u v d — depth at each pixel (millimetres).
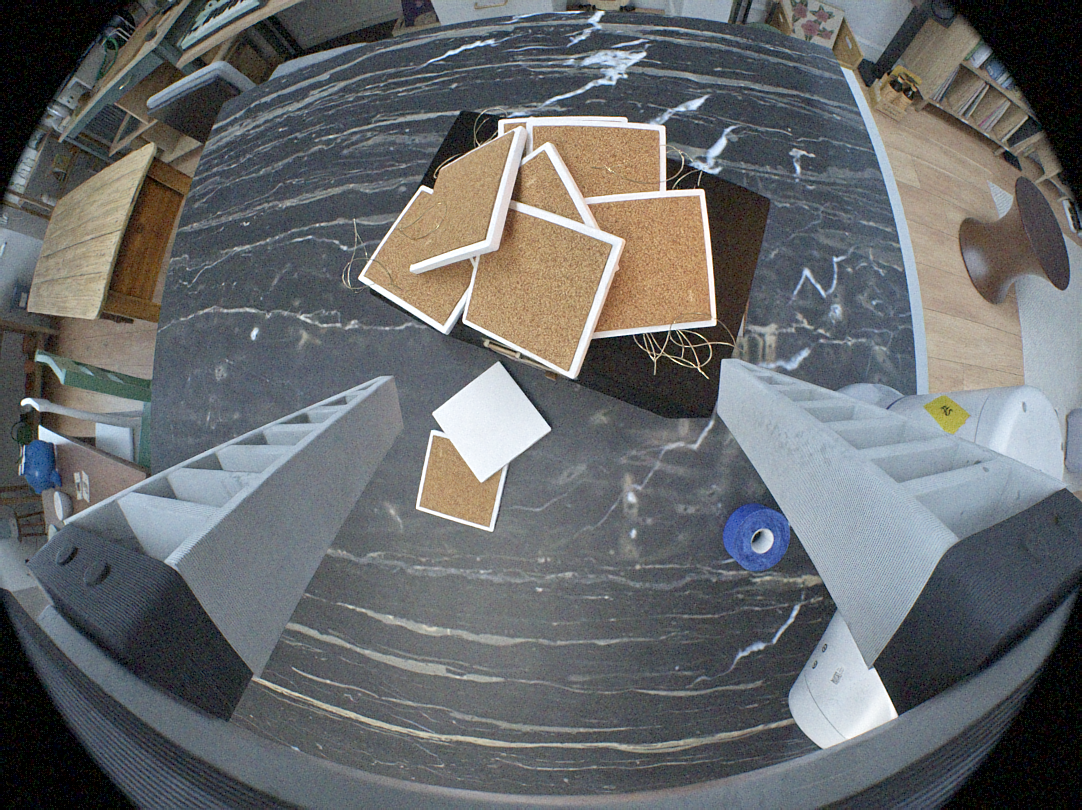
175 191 920
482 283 292
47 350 1907
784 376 78
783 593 434
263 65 1426
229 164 578
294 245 539
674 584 454
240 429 537
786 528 405
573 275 257
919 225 1154
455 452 482
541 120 254
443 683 482
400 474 500
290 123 561
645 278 277
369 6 1321
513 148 248
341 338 519
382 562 499
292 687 513
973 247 1044
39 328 1604
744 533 411
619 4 1179
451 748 476
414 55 535
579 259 251
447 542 489
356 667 499
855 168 440
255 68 1380
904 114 1080
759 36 463
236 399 541
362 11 1346
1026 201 655
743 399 82
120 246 768
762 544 423
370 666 496
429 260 289
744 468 450
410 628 491
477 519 476
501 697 472
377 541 501
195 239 577
